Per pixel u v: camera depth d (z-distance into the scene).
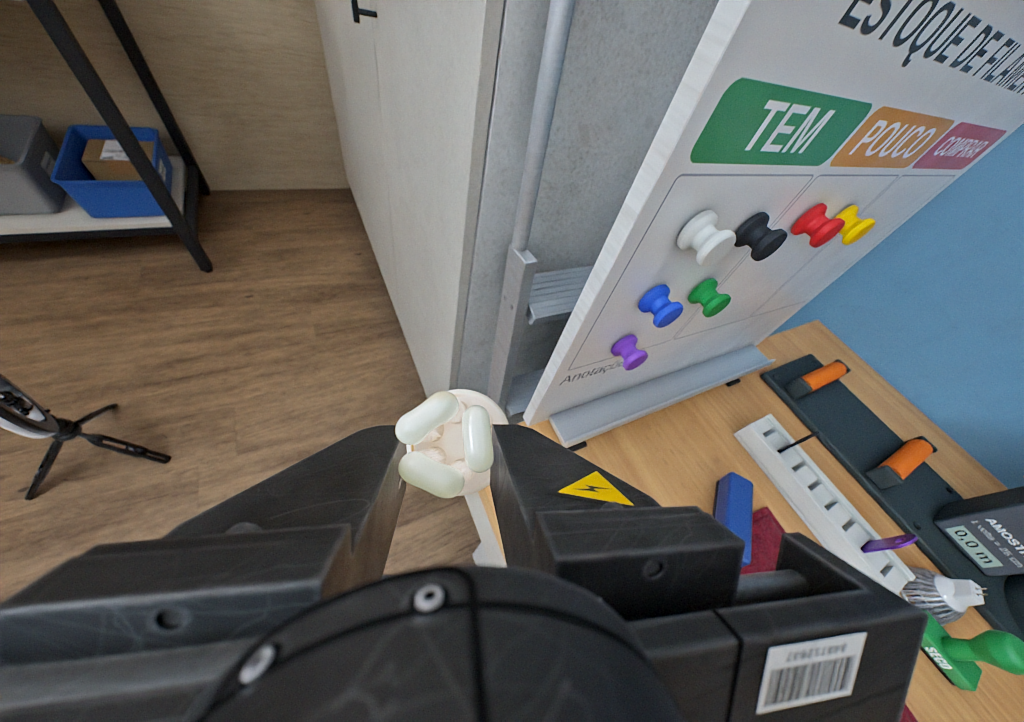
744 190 0.168
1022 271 0.408
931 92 0.171
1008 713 0.291
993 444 0.458
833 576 0.062
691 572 0.057
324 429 1.064
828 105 0.146
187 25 1.178
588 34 0.349
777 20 0.105
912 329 0.499
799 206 0.205
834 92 0.141
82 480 0.858
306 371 1.161
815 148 0.166
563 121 0.409
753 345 0.442
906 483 0.404
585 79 0.382
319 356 1.204
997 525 0.337
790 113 0.139
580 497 0.082
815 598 0.055
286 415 1.062
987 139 0.249
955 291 0.456
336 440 1.053
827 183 0.198
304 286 1.366
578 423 0.313
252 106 1.404
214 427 0.997
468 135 0.388
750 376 0.467
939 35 0.141
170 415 0.988
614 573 0.054
